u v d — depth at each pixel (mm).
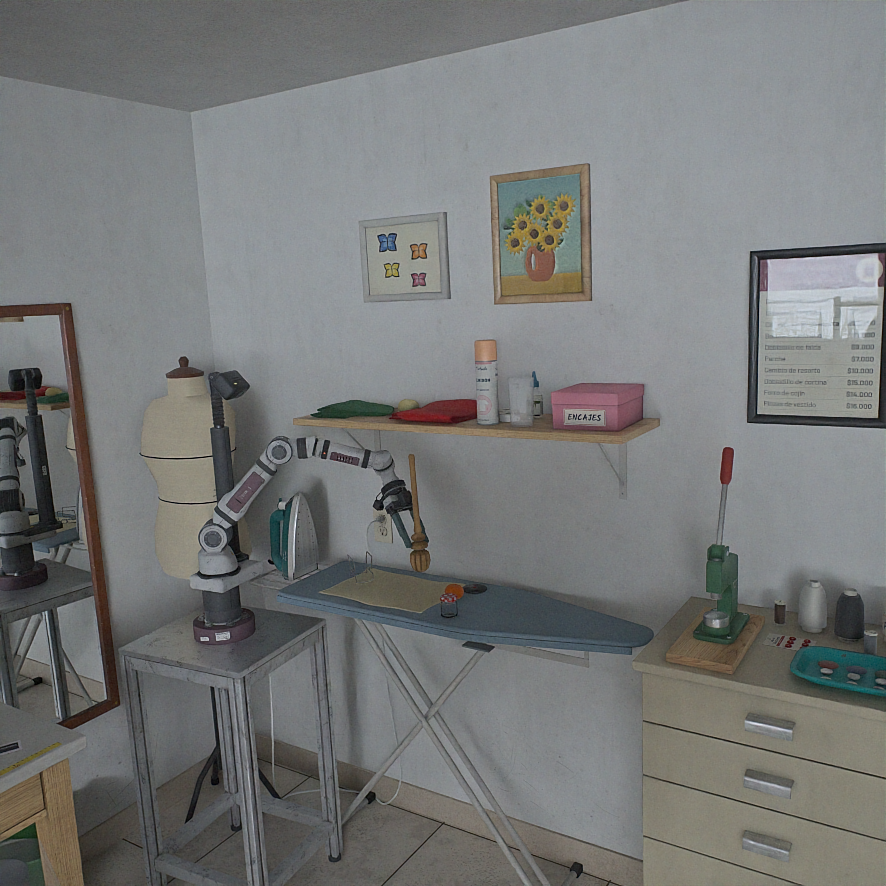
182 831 2560
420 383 2532
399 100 2400
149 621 2817
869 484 1919
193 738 3008
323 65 2344
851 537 1959
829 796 1669
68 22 1892
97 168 2559
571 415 2038
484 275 2353
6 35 1961
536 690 2501
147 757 2403
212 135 2805
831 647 1850
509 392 2375
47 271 2442
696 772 1813
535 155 2210
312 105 2566
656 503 2199
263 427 2915
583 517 2319
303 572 2635
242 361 2914
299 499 2585
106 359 2623
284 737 3138
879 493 1911
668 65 1993
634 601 2282
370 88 2445
